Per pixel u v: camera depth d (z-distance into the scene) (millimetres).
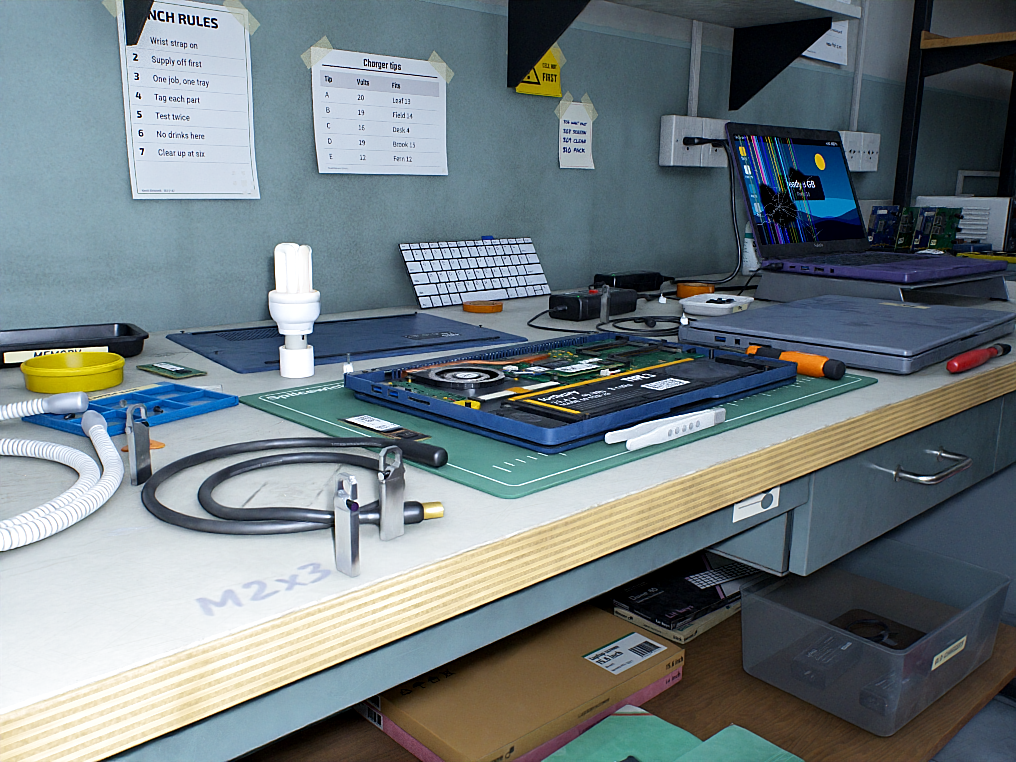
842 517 791
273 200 1109
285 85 1095
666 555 618
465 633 497
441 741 1068
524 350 857
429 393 692
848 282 1264
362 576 409
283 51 1086
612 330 1082
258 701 412
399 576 411
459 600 437
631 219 1576
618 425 626
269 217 1109
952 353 933
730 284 1581
